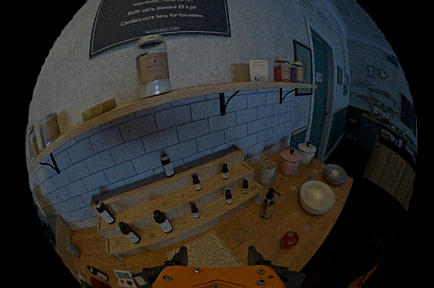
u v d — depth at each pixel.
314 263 0.740
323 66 1.274
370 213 0.850
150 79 0.278
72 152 0.301
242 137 0.752
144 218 0.415
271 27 0.577
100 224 0.339
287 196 0.623
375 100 1.678
